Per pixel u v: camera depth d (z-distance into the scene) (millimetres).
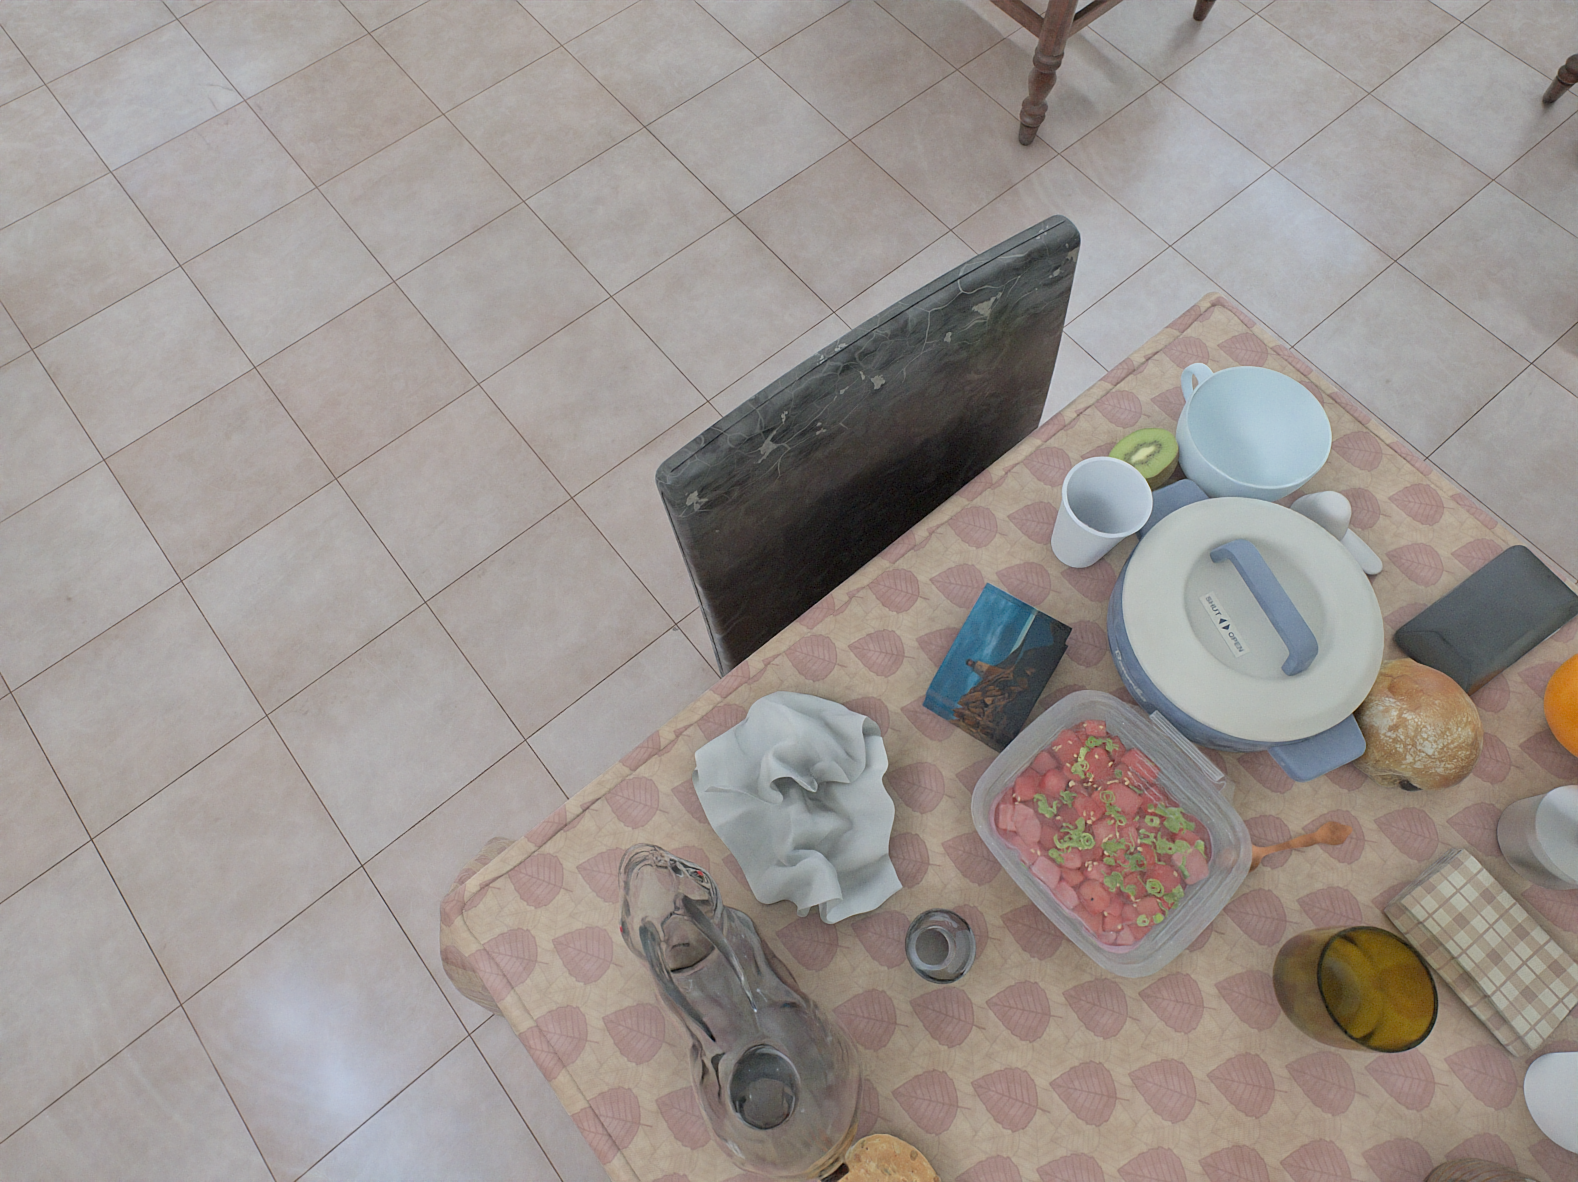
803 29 2105
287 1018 1403
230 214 1936
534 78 2060
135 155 1993
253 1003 1410
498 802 1511
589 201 1939
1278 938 724
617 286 1863
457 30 2114
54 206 1946
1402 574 827
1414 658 794
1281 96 2021
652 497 1699
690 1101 688
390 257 1894
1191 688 704
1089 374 1781
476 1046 1387
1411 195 1924
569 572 1650
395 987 1416
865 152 1977
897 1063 696
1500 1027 689
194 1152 1343
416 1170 1332
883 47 2083
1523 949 704
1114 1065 694
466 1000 1409
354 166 1978
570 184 1955
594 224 1917
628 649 1599
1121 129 1993
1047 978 715
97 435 1756
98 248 1908
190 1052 1388
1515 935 708
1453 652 792
